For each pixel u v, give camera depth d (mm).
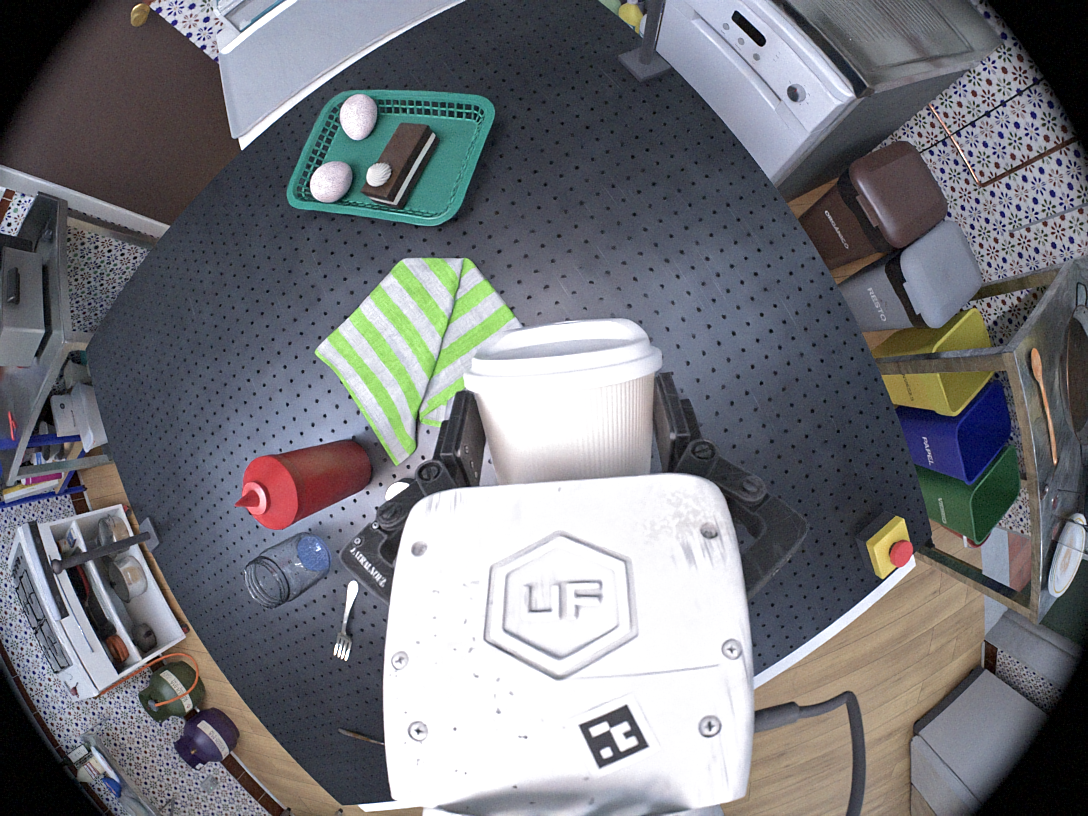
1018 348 477
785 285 527
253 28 641
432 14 616
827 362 525
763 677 544
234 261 593
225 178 594
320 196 520
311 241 580
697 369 541
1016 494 846
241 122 652
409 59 561
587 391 171
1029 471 500
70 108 511
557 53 542
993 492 961
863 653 1323
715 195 531
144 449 624
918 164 783
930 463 1051
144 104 747
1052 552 464
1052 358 462
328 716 605
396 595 112
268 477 384
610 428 178
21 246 567
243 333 593
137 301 619
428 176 558
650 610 97
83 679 807
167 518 622
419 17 608
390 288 550
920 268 800
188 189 1233
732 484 144
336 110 573
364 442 579
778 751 1361
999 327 863
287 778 1586
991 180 628
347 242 575
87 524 1343
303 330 583
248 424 596
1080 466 450
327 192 517
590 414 174
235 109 652
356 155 567
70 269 932
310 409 585
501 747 76
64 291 684
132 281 624
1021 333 492
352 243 574
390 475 577
